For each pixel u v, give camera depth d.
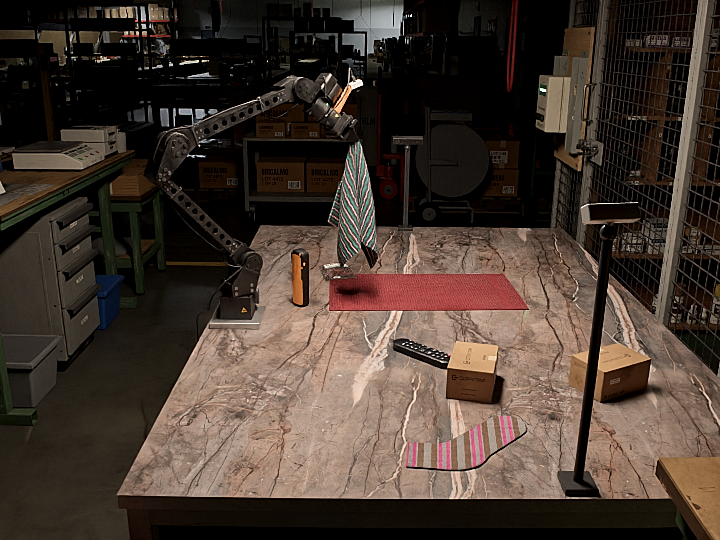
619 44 3.104
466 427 1.473
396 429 1.463
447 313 2.088
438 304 2.150
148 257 4.340
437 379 1.681
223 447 1.390
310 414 1.518
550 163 8.761
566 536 2.199
